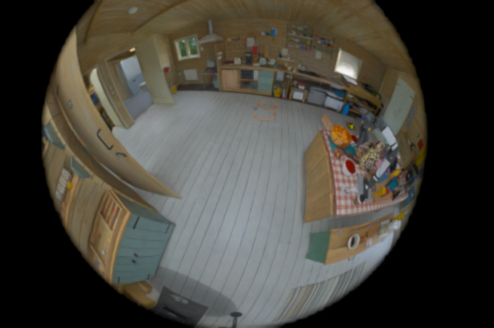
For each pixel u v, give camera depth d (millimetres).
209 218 1136
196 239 947
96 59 898
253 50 2613
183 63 3480
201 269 677
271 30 2035
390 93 1027
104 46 933
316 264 541
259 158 1686
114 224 359
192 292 398
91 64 819
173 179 1490
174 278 515
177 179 1492
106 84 1469
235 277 616
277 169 1537
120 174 974
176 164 1668
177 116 2568
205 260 768
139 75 4057
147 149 1899
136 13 808
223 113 2509
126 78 3407
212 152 1807
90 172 374
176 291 353
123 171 850
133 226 474
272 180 1432
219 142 1943
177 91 3681
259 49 2551
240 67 2661
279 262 701
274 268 655
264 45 2482
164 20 1599
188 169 1607
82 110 276
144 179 891
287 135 1967
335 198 542
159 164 1667
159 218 891
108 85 1530
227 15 1905
